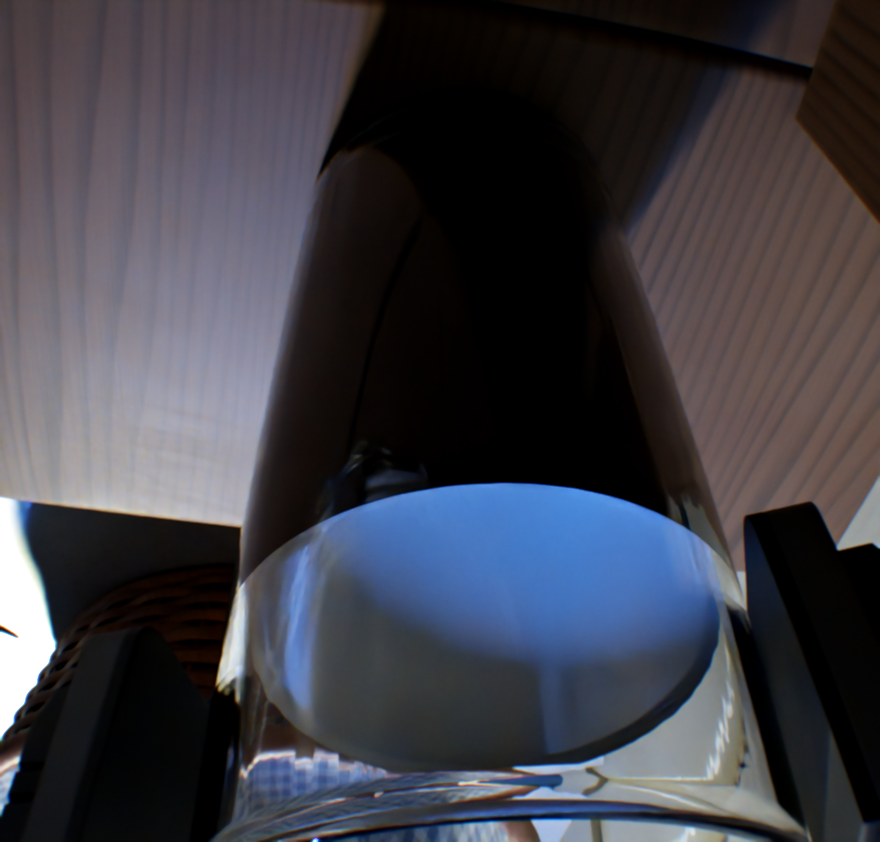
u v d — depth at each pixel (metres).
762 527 0.086
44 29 0.161
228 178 0.184
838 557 0.080
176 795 0.094
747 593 0.097
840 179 0.185
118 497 0.243
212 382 0.218
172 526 0.366
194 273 0.198
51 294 0.201
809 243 0.195
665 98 0.174
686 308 0.207
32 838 0.075
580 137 0.180
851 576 0.083
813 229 0.193
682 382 0.221
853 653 0.071
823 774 0.071
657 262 0.199
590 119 0.177
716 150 0.181
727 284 0.203
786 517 0.086
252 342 0.211
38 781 0.085
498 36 0.166
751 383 0.221
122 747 0.086
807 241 0.195
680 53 0.168
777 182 0.186
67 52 0.164
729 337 0.212
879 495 0.510
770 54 0.168
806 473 0.241
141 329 0.208
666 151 0.182
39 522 0.364
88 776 0.080
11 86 0.168
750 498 0.247
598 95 0.174
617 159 0.183
